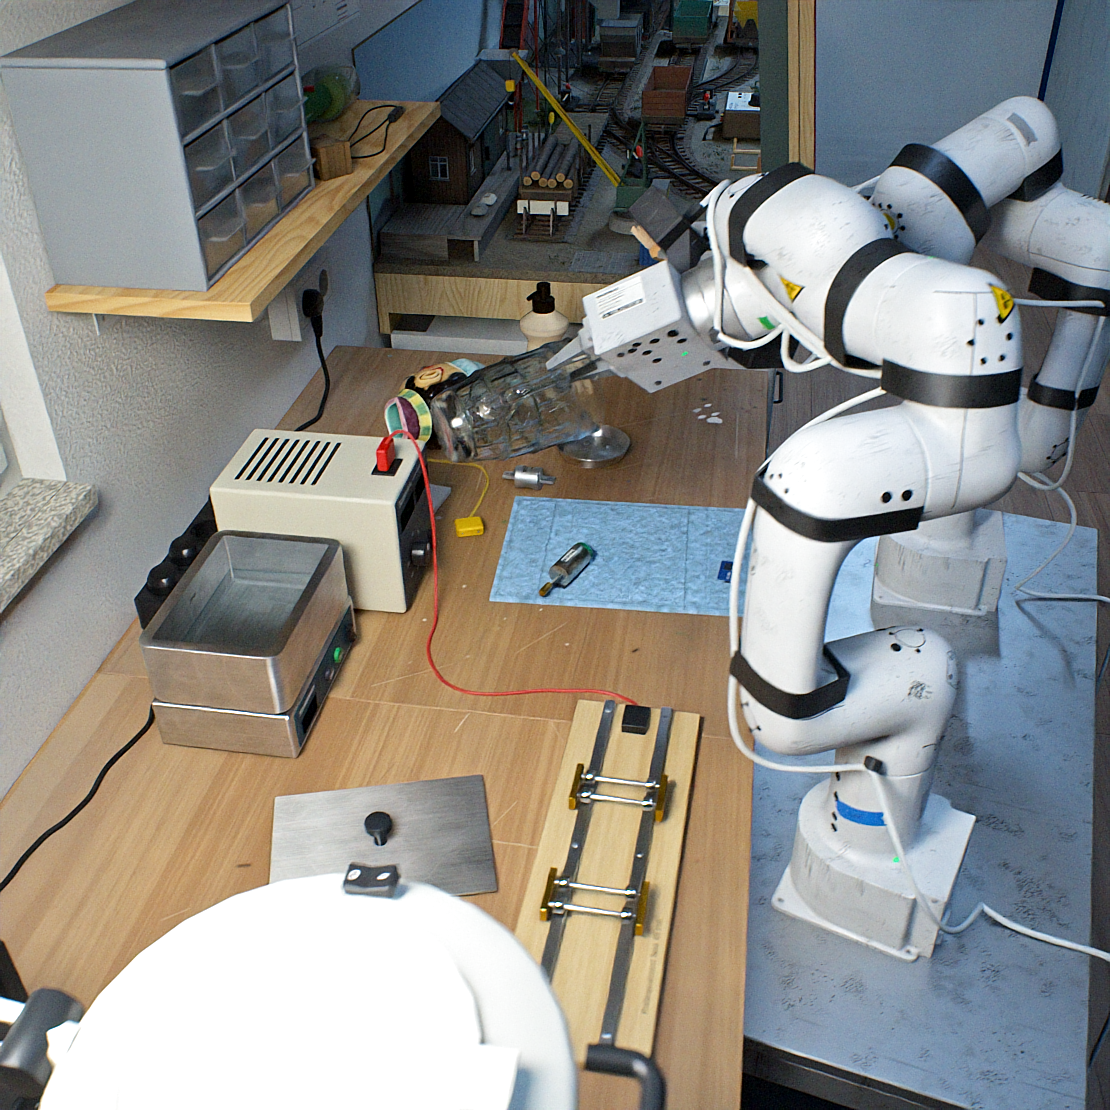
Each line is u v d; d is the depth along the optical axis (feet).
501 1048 1.314
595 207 7.300
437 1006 1.363
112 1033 1.370
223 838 3.374
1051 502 9.599
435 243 6.558
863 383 11.381
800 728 2.776
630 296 3.153
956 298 2.395
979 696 4.117
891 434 2.456
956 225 3.538
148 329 4.171
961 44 14.349
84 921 3.141
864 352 2.676
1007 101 3.652
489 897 3.191
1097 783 7.044
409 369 5.844
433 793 3.474
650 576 4.362
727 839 3.347
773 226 2.770
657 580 4.343
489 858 3.271
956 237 3.554
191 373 4.531
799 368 2.913
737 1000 2.921
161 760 3.635
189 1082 1.288
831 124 15.140
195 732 3.610
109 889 3.228
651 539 4.562
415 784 3.505
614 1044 2.784
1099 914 6.265
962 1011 3.106
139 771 3.597
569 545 4.536
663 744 3.571
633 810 3.389
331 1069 1.297
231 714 3.538
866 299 2.595
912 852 3.226
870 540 4.916
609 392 5.612
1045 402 3.799
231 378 4.895
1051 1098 2.902
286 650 3.438
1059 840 3.579
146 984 1.425
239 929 1.455
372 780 3.555
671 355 3.277
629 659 4.001
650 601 4.239
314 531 4.041
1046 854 3.536
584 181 7.668
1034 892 3.421
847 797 3.153
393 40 6.580
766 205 2.828
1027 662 4.263
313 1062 1.304
